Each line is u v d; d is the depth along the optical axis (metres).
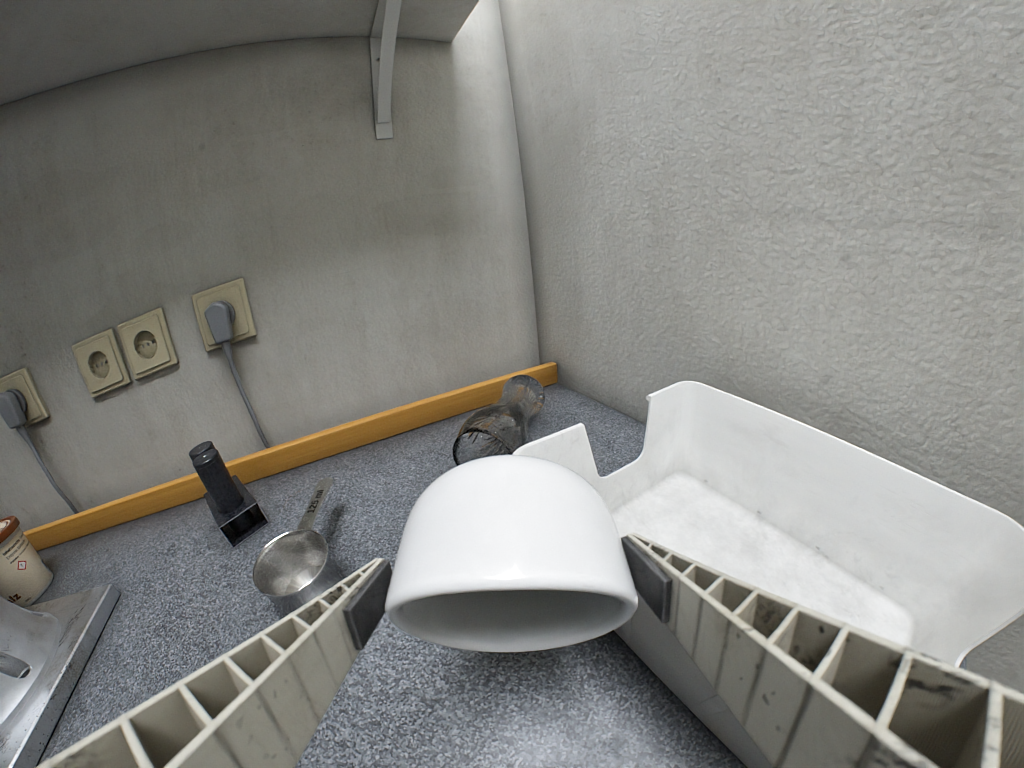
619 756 0.093
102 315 0.215
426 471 0.353
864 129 0.092
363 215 0.371
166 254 0.248
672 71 0.188
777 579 0.158
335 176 0.332
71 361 0.199
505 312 0.527
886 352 0.133
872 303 0.134
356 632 0.061
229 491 0.247
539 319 0.551
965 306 0.076
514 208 0.471
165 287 0.260
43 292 0.154
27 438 0.158
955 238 0.070
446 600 0.108
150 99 0.157
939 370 0.099
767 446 0.206
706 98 0.179
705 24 0.136
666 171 0.253
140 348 0.259
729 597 0.050
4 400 0.129
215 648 0.139
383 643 0.168
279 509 0.298
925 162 0.069
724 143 0.189
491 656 0.159
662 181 0.263
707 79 0.167
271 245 0.324
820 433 0.164
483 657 0.159
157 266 0.245
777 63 0.114
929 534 0.086
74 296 0.184
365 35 0.254
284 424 0.405
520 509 0.076
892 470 0.114
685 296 0.294
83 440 0.227
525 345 0.566
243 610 0.176
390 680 0.143
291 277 0.352
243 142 0.250
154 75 0.145
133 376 0.262
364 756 0.097
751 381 0.253
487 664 0.154
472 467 0.093
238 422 0.367
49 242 0.142
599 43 0.228
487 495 0.081
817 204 0.146
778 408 0.232
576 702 0.126
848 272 0.144
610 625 0.087
